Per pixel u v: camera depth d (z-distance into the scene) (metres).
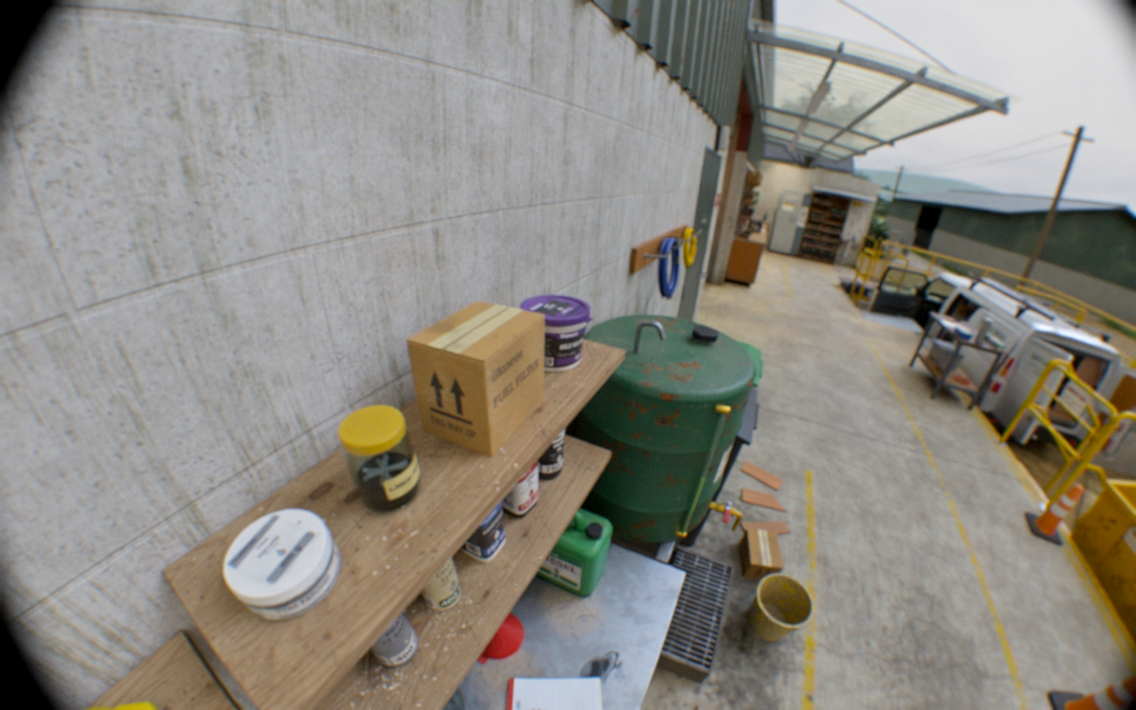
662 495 1.055
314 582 0.279
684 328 1.243
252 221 0.309
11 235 0.143
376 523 0.378
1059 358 2.786
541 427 0.557
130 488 0.245
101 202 0.191
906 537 2.050
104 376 0.218
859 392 3.713
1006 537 1.974
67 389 0.193
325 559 0.296
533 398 0.585
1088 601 1.450
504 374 0.477
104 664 0.214
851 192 9.397
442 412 0.488
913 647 1.430
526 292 0.834
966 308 5.129
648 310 1.936
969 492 2.386
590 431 1.093
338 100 0.346
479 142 0.568
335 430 0.466
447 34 0.438
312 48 0.299
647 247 1.536
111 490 0.230
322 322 0.414
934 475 2.571
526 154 0.689
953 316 5.297
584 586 0.909
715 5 1.557
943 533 2.057
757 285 7.147
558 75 0.697
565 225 0.911
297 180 0.338
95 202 0.187
